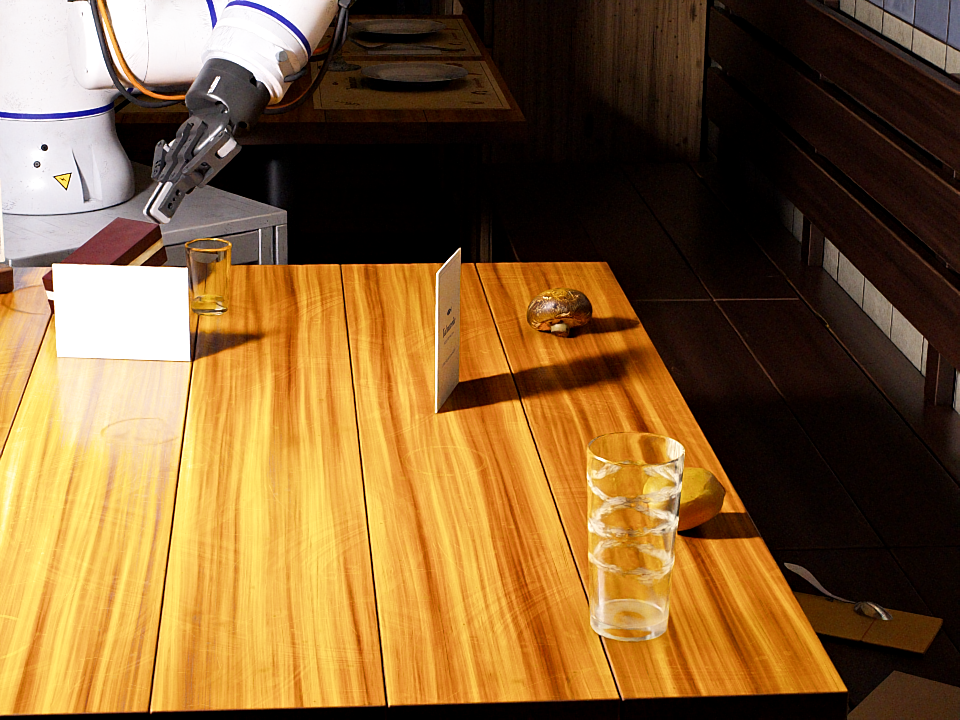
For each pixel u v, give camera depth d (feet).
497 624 4.447
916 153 8.920
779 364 9.323
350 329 6.465
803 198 10.719
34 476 5.230
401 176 19.580
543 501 5.124
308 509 5.050
